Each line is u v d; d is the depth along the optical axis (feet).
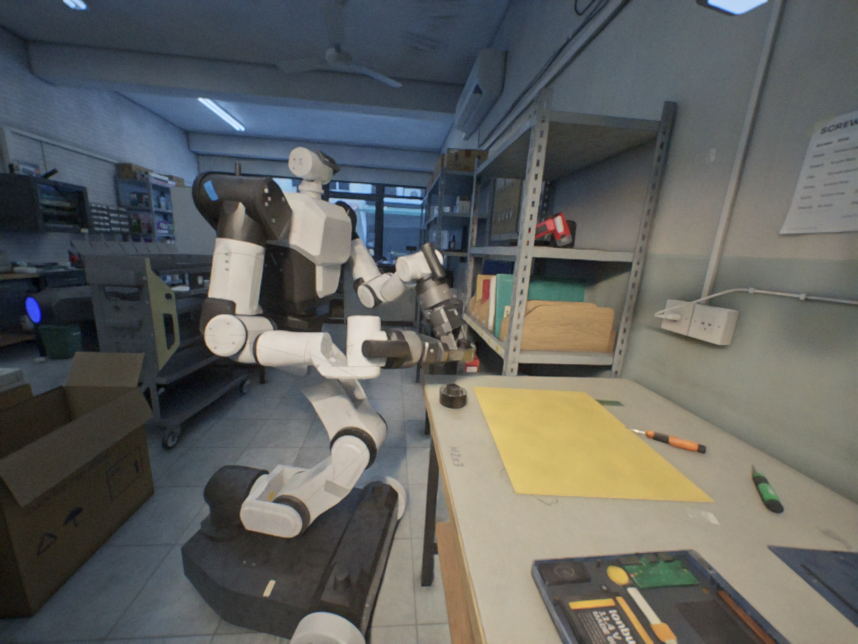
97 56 10.694
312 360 2.004
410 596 3.483
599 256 3.277
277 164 20.148
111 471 3.944
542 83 5.744
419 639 3.103
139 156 15.250
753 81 2.383
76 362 4.332
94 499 3.728
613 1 3.890
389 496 3.999
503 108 8.052
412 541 4.141
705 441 2.297
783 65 2.200
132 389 4.213
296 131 17.582
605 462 1.979
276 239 2.227
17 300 10.493
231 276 2.023
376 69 11.036
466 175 8.338
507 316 3.867
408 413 7.372
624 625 1.054
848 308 1.845
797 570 1.335
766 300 2.250
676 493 1.745
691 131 2.872
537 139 2.972
